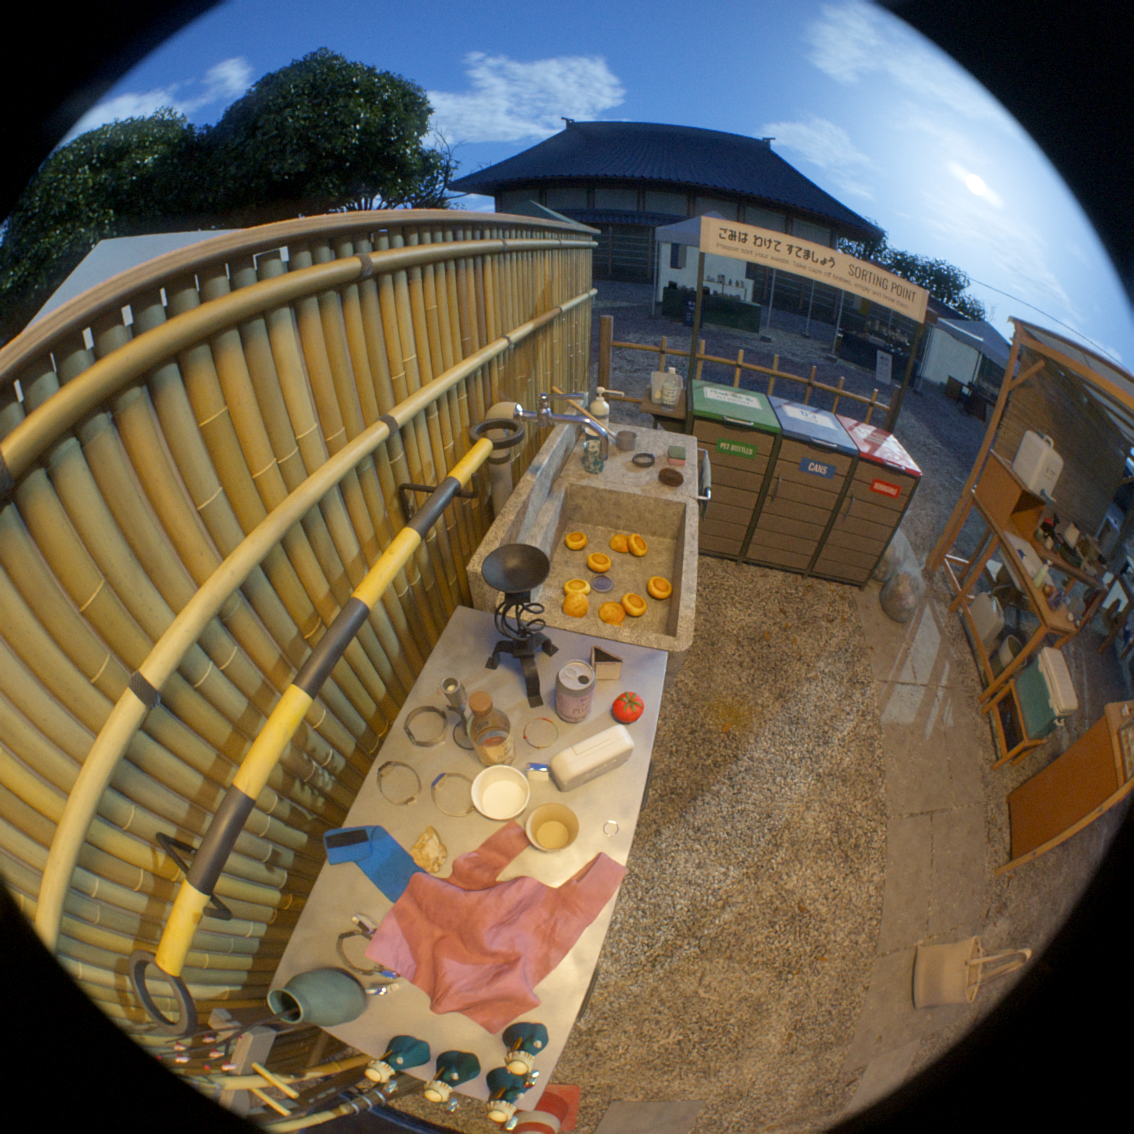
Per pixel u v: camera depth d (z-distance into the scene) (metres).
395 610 0.811
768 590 2.066
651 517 1.374
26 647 0.117
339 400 0.543
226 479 0.374
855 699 1.515
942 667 1.528
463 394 0.917
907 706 1.417
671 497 1.319
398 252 0.518
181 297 0.232
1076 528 0.946
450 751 0.667
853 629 1.828
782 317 10.556
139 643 0.268
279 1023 0.198
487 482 1.177
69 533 0.175
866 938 0.673
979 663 1.480
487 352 0.933
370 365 0.592
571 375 1.875
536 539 1.174
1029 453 1.051
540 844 0.538
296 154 6.192
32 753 0.096
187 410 0.296
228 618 0.403
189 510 0.331
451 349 0.814
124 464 0.234
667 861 1.135
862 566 1.909
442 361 0.808
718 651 1.806
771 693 1.628
